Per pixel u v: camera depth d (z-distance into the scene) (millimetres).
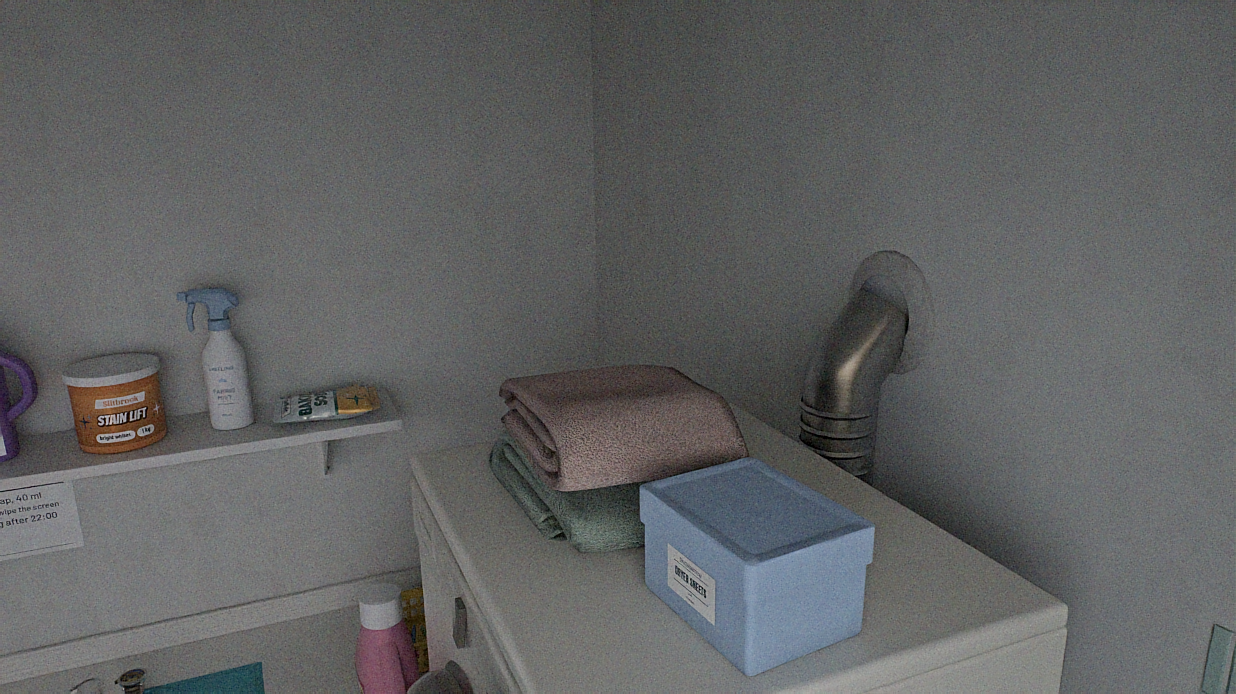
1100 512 737
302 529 1642
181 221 1437
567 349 1765
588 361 1790
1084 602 763
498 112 1595
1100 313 715
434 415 1689
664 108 1388
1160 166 654
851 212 992
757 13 1118
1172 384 665
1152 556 698
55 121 1336
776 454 910
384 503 1693
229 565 1605
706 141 1277
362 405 1469
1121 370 704
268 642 1593
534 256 1689
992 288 816
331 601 1682
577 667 576
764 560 540
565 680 563
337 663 1531
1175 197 646
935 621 620
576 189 1690
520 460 817
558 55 1613
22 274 1368
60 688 1477
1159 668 704
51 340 1405
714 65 1231
